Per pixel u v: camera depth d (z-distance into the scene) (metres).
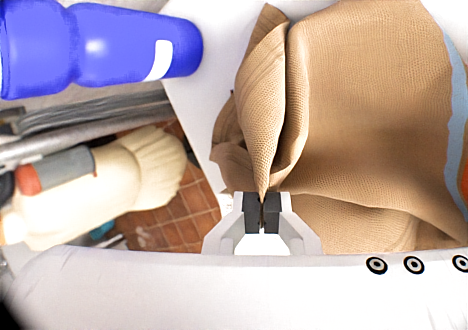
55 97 0.595
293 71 0.177
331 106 0.206
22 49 0.139
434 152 0.196
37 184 0.538
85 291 0.086
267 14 0.228
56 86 0.174
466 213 0.180
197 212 1.684
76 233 0.872
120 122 0.459
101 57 0.189
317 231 0.191
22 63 0.142
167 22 0.246
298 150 0.159
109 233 2.471
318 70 0.199
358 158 0.204
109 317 0.079
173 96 0.336
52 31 0.153
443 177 0.196
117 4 0.407
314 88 0.204
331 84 0.196
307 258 0.100
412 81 0.167
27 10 0.140
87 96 0.685
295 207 0.203
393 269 0.093
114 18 0.195
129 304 0.084
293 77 0.176
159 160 1.052
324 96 0.203
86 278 0.091
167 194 1.178
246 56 0.244
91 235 2.378
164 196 1.172
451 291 0.083
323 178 0.187
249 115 0.160
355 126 0.215
